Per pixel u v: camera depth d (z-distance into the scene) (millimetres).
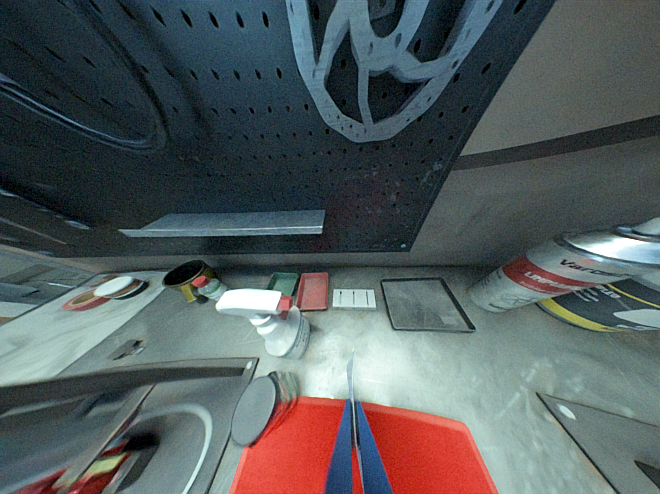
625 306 285
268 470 241
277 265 515
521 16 158
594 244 221
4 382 373
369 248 391
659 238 211
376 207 295
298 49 138
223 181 273
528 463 241
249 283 462
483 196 291
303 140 218
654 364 309
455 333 330
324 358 315
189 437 270
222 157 243
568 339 325
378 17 152
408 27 130
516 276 284
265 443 255
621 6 175
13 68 212
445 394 274
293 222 281
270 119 204
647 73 203
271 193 284
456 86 179
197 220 312
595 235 223
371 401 272
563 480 237
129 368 344
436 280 411
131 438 283
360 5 125
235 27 163
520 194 288
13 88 193
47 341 415
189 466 254
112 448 239
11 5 184
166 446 269
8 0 183
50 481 231
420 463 234
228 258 497
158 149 207
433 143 214
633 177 274
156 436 278
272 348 240
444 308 361
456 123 200
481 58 169
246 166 250
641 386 292
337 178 255
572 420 260
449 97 185
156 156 254
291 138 217
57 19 183
